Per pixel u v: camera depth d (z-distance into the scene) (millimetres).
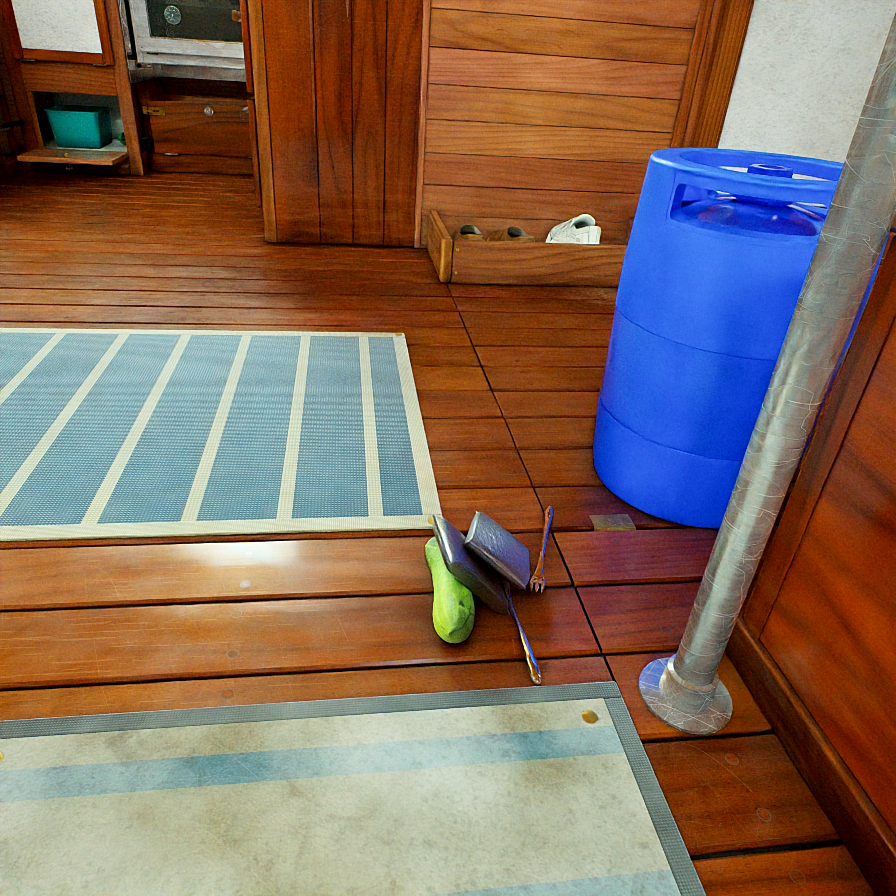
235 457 1015
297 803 565
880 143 411
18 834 530
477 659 719
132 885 504
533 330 1564
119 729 614
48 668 671
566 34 1869
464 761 608
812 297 467
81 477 946
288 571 813
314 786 579
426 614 767
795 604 636
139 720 623
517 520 931
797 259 735
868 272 450
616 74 1937
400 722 639
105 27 2542
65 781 569
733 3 1884
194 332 1416
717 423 844
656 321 837
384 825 554
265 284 1725
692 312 798
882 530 531
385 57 1844
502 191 2065
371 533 887
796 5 1916
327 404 1179
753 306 764
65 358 1271
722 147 2093
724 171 740
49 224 2086
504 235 1948
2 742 596
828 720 594
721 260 759
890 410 522
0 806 548
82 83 2641
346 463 1020
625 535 917
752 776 618
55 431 1046
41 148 2698
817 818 587
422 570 830
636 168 2081
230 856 526
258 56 1807
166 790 568
